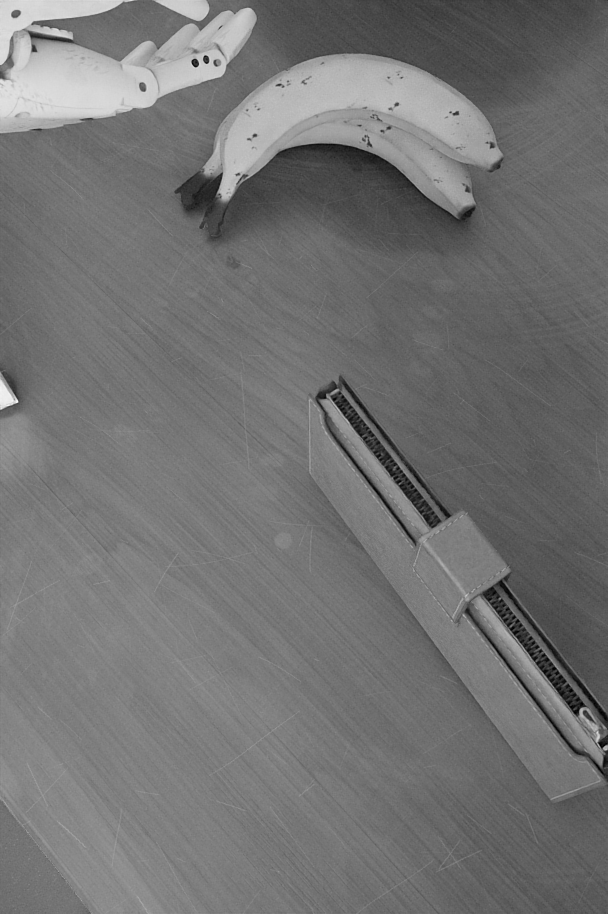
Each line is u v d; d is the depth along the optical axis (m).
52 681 0.471
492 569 0.387
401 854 0.439
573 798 0.448
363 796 0.449
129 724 0.463
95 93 0.395
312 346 0.543
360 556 0.494
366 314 0.550
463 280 0.558
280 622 0.482
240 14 0.451
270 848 0.441
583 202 0.579
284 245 0.569
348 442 0.422
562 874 0.435
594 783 0.373
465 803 0.447
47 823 0.446
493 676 0.413
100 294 0.558
